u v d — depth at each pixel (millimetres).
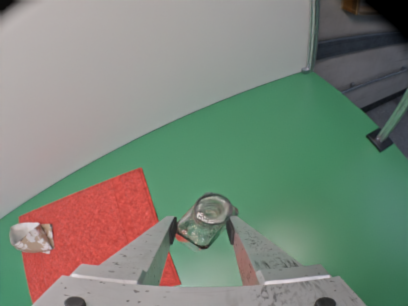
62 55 322
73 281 65
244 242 123
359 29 626
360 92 1142
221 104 608
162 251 128
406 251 351
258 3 343
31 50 279
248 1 335
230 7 343
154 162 581
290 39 467
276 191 484
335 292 55
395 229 380
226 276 439
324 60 791
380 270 357
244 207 488
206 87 549
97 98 452
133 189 559
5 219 642
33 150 491
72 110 450
